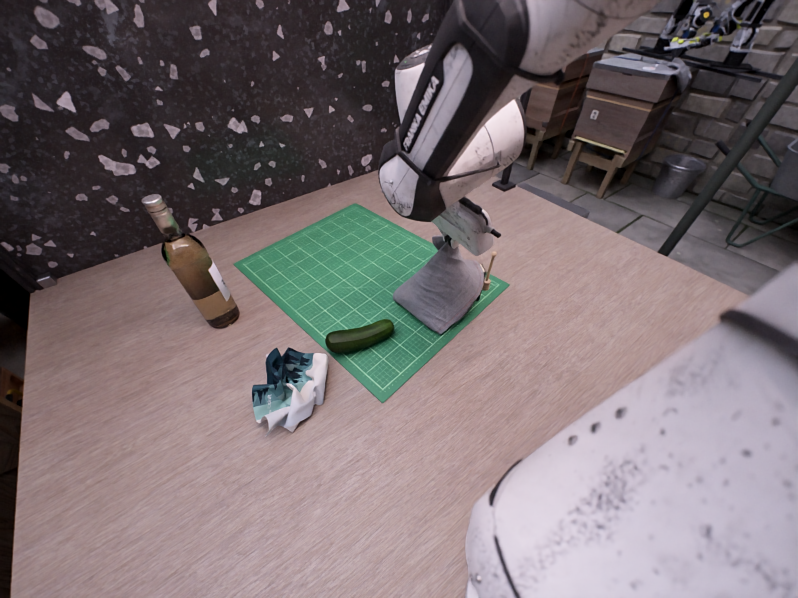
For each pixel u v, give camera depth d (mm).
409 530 471
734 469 102
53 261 845
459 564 443
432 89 239
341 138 1109
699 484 110
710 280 809
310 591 427
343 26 914
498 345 690
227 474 528
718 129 2412
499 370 648
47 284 845
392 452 546
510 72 197
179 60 760
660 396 133
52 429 586
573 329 714
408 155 312
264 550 458
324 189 1176
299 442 561
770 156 2181
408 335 710
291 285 828
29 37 617
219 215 1024
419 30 1044
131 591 430
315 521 481
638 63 2191
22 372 1643
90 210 828
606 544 130
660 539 118
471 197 1112
